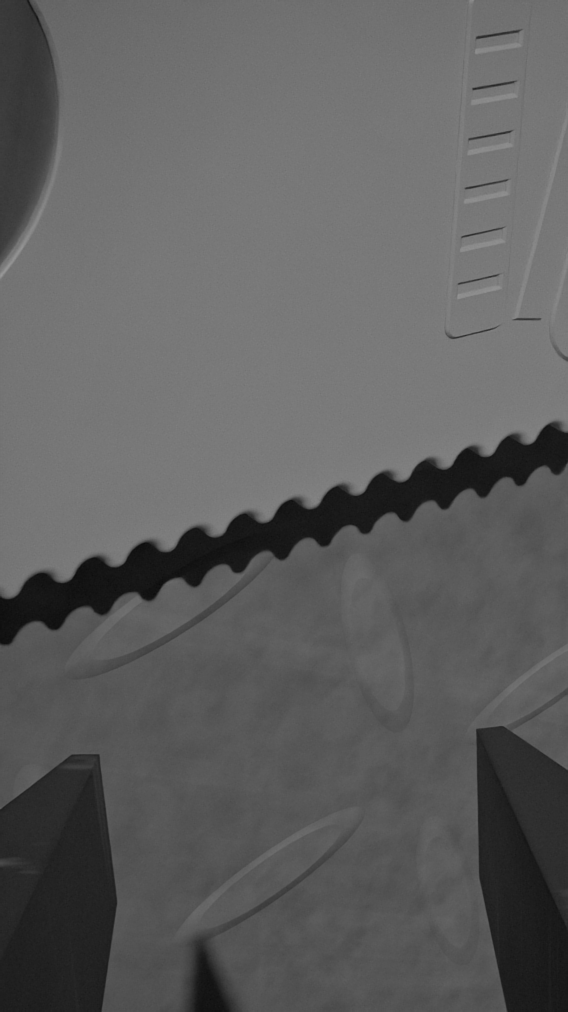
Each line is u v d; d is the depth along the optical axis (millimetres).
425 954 306
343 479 238
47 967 111
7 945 104
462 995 315
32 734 248
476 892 308
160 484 224
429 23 220
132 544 225
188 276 215
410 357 237
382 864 293
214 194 213
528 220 239
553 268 244
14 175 200
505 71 228
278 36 210
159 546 227
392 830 292
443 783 294
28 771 250
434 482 270
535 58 230
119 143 204
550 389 252
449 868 302
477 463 273
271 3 208
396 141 224
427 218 230
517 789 117
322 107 216
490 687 292
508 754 121
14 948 105
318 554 263
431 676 284
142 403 218
